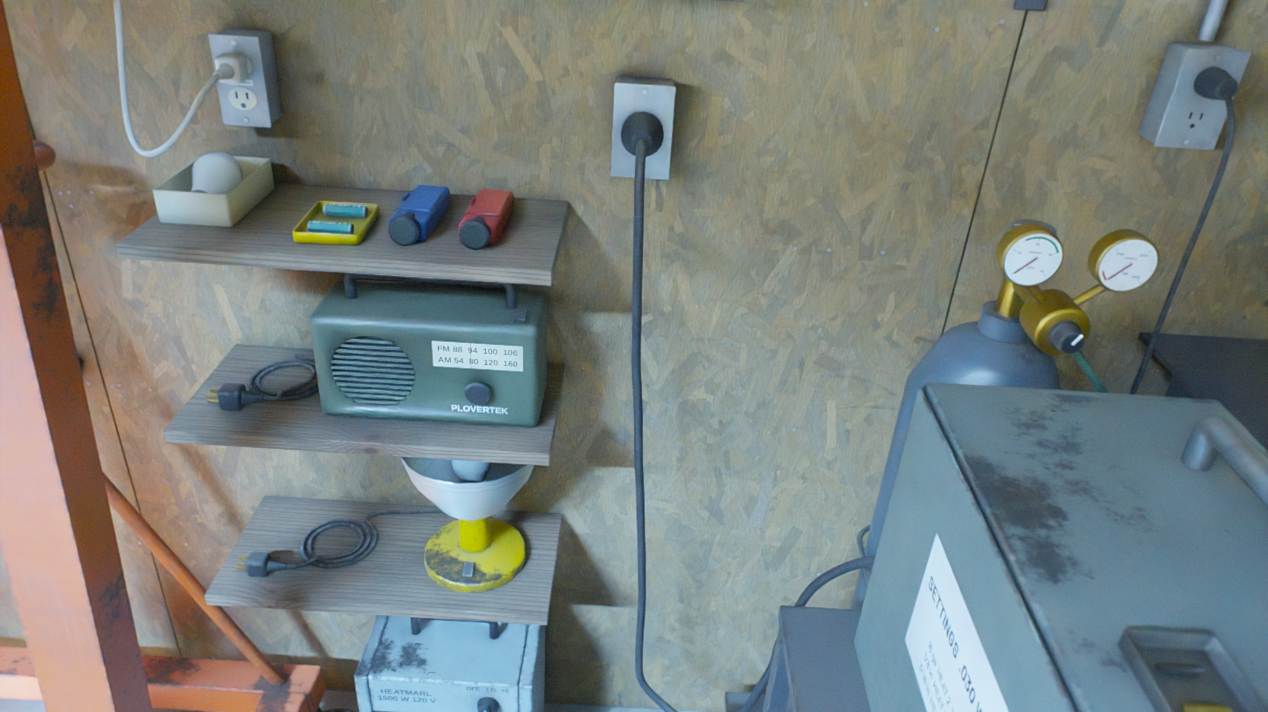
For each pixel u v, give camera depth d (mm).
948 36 1060
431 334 1078
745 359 1287
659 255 1209
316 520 1389
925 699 770
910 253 1199
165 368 1319
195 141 1146
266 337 1288
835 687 971
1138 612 595
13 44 1091
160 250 982
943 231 1182
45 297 793
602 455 1379
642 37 1069
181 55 1092
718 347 1278
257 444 1111
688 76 1090
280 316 1270
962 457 740
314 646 1606
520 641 1370
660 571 1496
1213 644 561
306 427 1126
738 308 1247
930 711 757
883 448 1359
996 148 1125
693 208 1175
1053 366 992
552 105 1112
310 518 1392
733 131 1123
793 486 1400
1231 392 1097
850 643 1027
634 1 1049
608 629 1567
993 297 1229
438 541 1334
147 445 1390
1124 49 1062
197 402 1160
